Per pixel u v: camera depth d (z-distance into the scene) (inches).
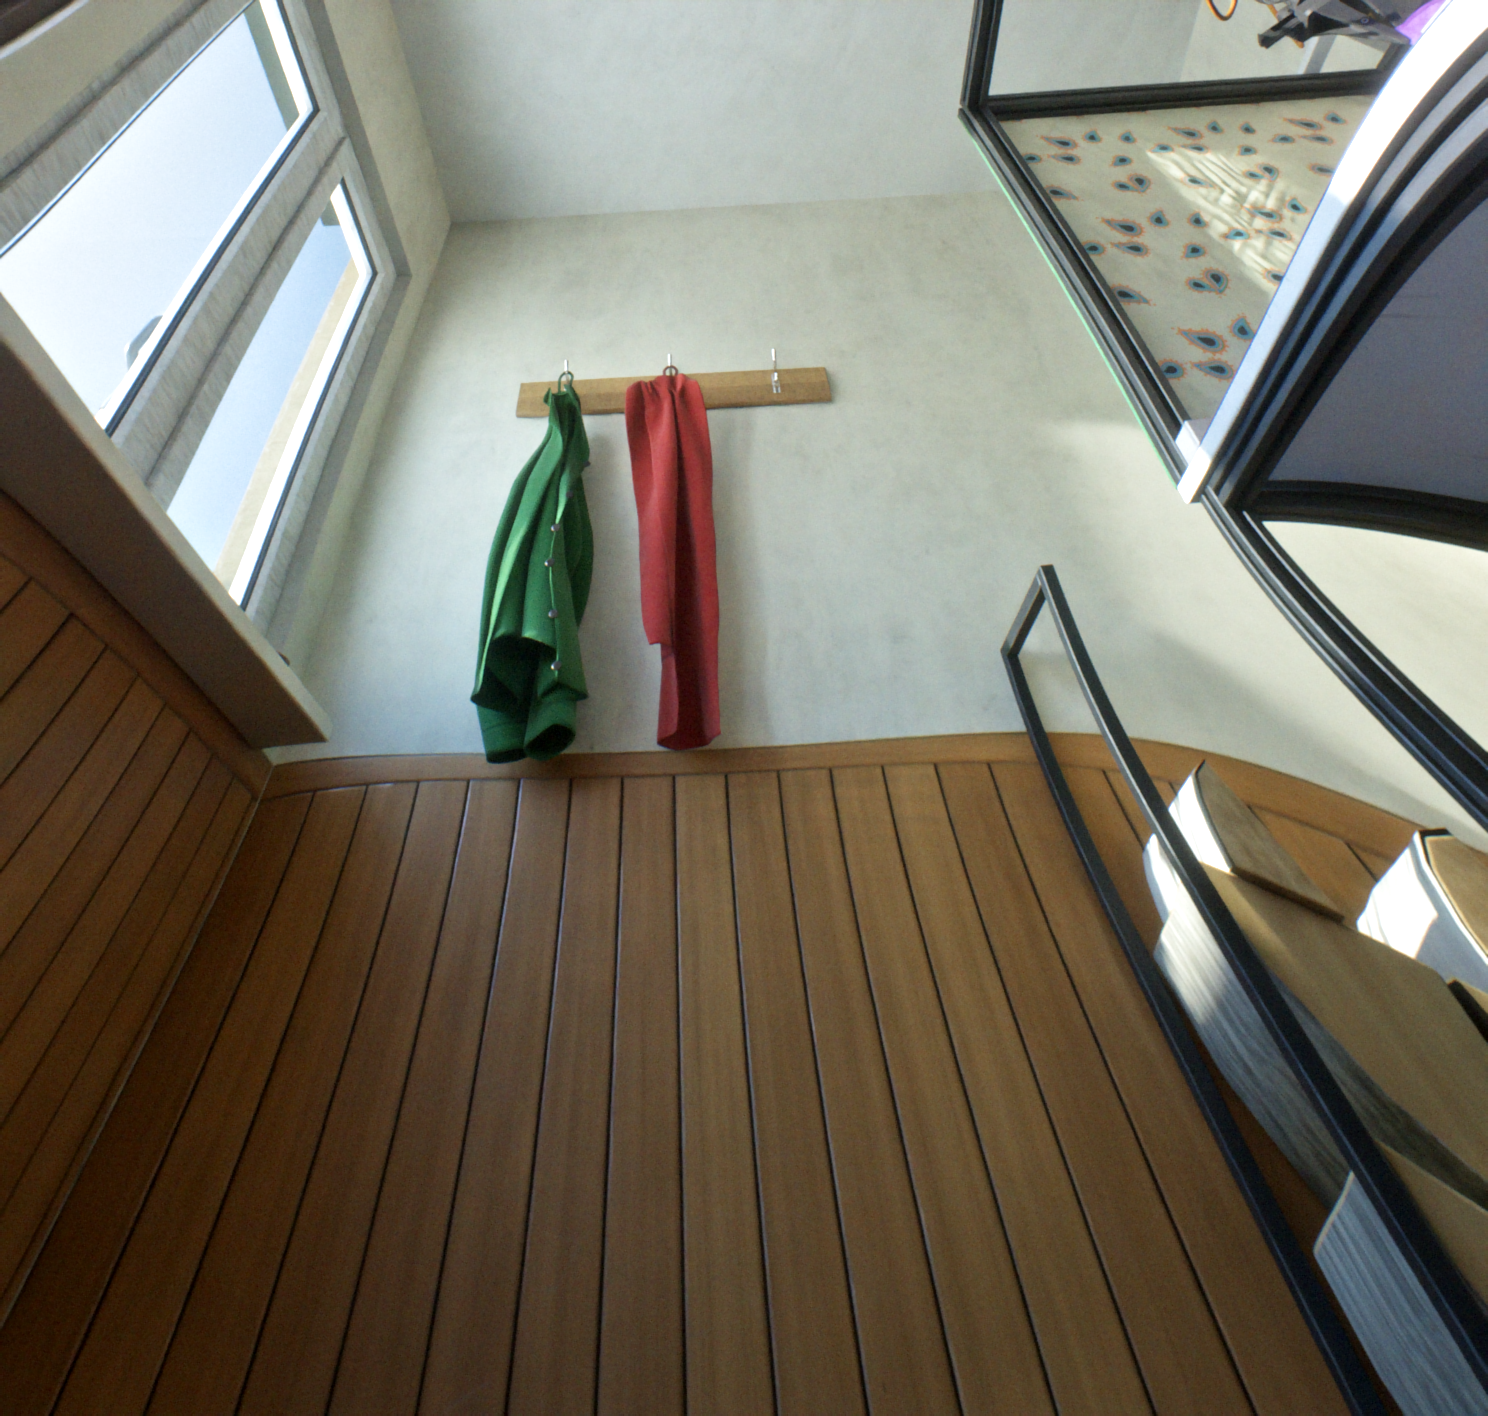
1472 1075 38.78
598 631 61.24
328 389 72.02
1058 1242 42.66
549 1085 44.17
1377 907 45.65
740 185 104.34
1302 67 61.07
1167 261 47.01
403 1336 42.56
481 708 53.34
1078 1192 43.21
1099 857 47.64
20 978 40.60
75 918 42.04
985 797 49.96
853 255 96.38
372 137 82.32
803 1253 42.06
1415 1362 40.20
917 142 100.86
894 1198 42.58
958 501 68.46
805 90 96.50
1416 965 39.83
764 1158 42.86
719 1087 43.65
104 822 41.95
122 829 43.02
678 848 48.70
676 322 88.94
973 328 85.28
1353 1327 42.49
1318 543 62.54
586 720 55.42
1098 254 48.16
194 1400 43.39
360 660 59.69
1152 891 46.79
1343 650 28.14
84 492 35.05
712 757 52.79
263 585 56.39
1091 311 42.91
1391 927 44.76
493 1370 41.90
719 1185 42.65
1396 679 27.81
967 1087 43.89
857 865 47.75
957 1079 43.95
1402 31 32.46
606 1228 42.55
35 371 30.67
